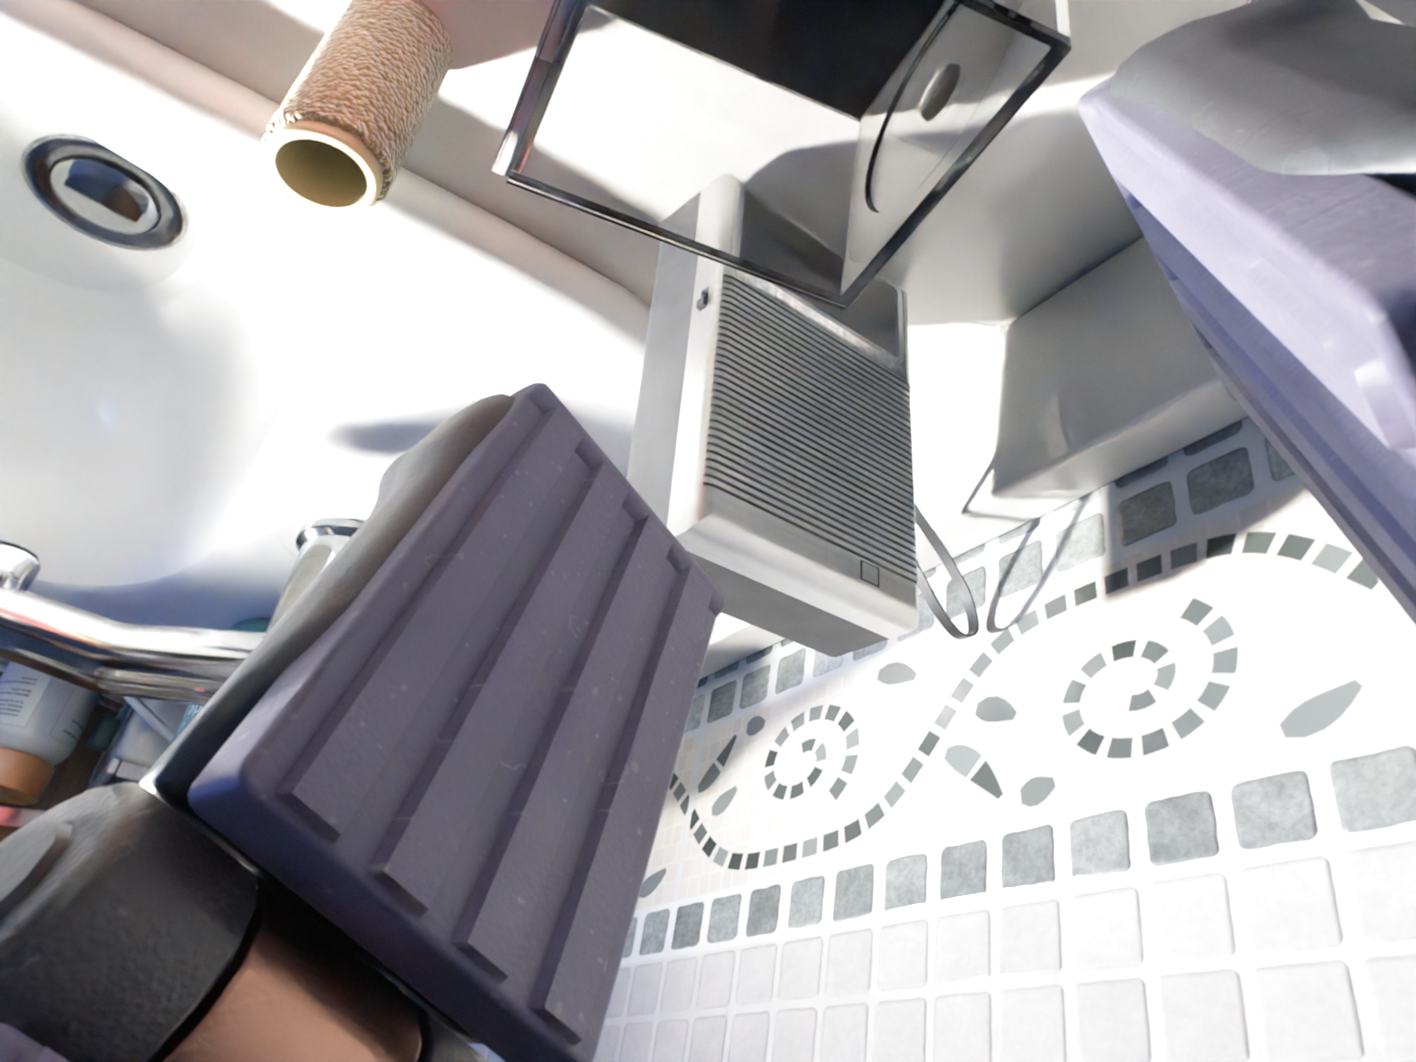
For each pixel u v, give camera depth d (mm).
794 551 253
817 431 278
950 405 352
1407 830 200
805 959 318
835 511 270
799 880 337
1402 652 215
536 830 58
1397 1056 185
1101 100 62
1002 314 344
